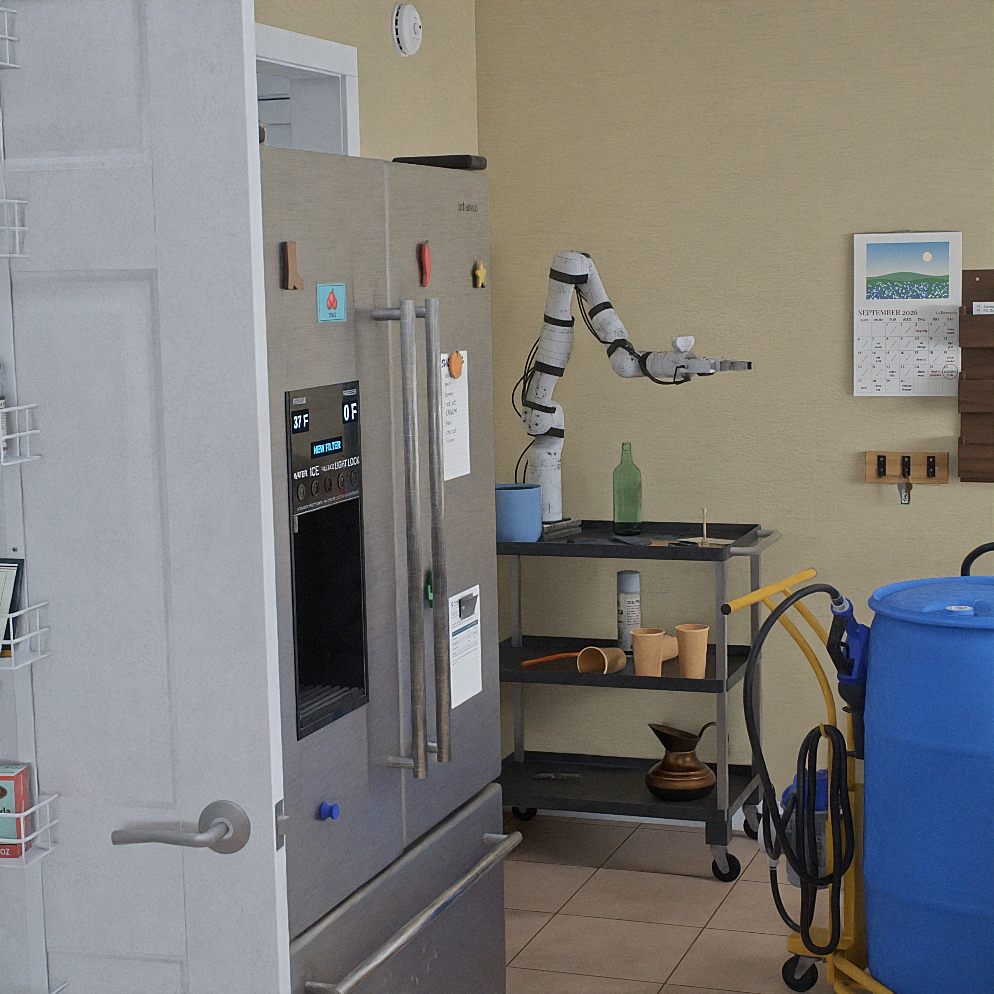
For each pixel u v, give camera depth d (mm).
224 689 2174
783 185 5122
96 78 2124
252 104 2098
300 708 2616
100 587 2201
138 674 2203
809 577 4283
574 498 5430
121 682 2210
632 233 5278
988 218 4954
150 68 2103
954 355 5013
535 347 5414
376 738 2774
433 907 2850
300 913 2543
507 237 5401
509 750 5594
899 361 5063
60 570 2212
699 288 5233
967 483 5055
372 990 2779
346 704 2676
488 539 3209
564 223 5340
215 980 2223
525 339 5421
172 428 2150
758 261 5170
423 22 4994
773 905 4742
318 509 2573
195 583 2167
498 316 5439
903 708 3753
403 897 2885
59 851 2254
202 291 2120
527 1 5297
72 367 2176
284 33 4192
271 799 2176
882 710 3814
